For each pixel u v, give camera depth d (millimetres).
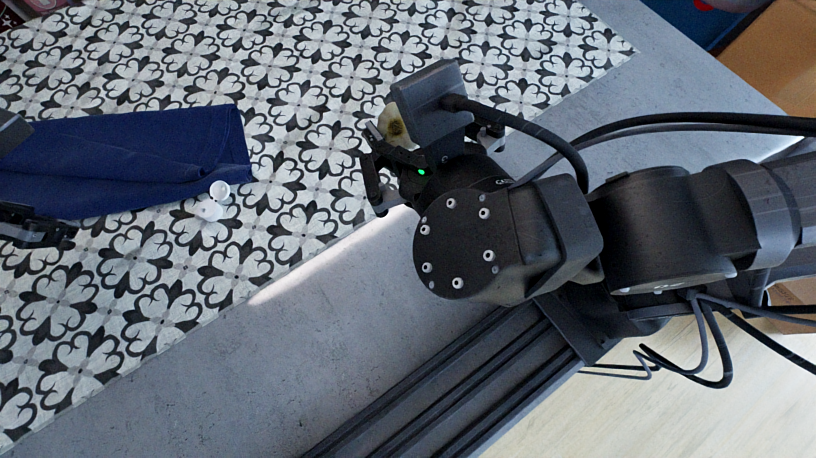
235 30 631
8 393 418
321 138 550
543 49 620
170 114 541
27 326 445
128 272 471
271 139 548
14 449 398
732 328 1200
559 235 151
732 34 1391
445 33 632
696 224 161
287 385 424
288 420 411
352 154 540
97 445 400
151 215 501
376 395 421
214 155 526
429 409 398
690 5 1133
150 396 419
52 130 534
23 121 314
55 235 354
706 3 1095
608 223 182
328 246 485
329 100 577
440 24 640
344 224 498
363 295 463
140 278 468
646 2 1236
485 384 407
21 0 1166
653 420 1098
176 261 477
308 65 603
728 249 156
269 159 535
